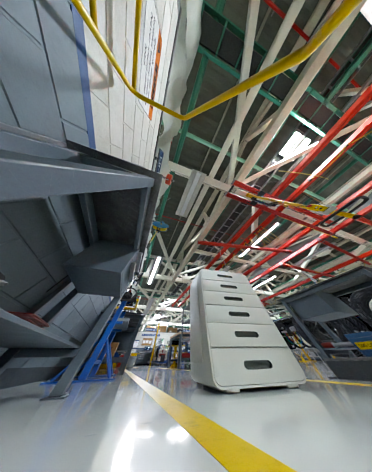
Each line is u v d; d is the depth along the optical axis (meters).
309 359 5.476
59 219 0.682
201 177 2.367
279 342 0.710
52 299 0.808
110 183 0.276
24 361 0.836
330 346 1.294
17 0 0.323
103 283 0.762
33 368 0.955
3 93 0.358
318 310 1.470
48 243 0.674
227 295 0.940
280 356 0.645
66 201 0.682
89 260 0.679
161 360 5.291
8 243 0.502
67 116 0.532
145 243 0.919
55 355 0.589
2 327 0.274
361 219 3.527
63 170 0.166
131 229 0.821
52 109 0.475
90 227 0.740
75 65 0.491
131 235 0.859
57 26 0.407
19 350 0.566
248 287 1.084
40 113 0.447
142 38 0.757
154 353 6.896
